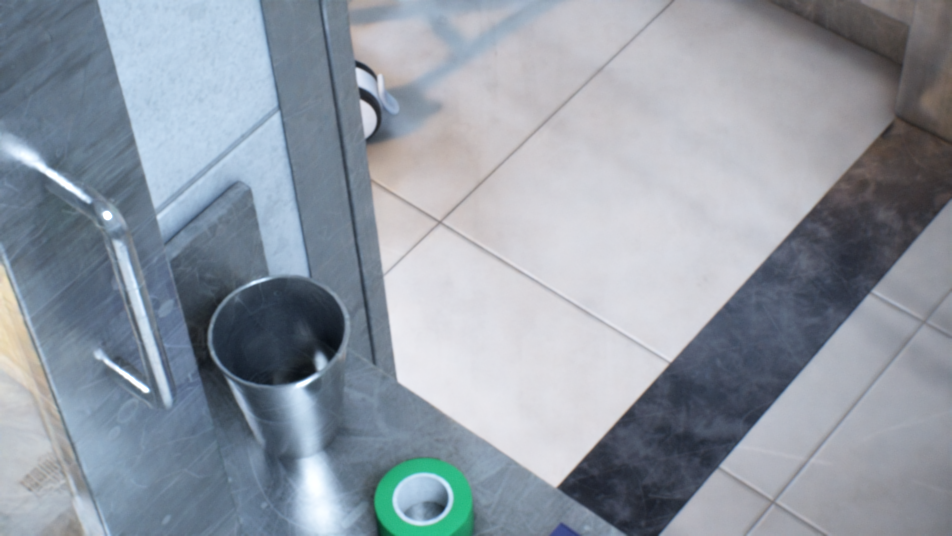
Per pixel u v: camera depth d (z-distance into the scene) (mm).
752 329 2164
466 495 1006
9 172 676
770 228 2258
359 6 2562
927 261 2208
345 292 1224
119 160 722
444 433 1062
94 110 696
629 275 2231
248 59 1021
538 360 2164
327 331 1047
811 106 2377
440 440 1059
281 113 1069
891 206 2262
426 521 997
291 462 1058
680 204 2294
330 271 1196
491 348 2180
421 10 2547
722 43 2460
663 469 2056
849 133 2344
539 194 2322
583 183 2328
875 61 2417
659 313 2192
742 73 2423
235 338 1042
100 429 801
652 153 2350
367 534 1024
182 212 1042
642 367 2146
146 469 845
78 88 683
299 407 1009
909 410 2080
